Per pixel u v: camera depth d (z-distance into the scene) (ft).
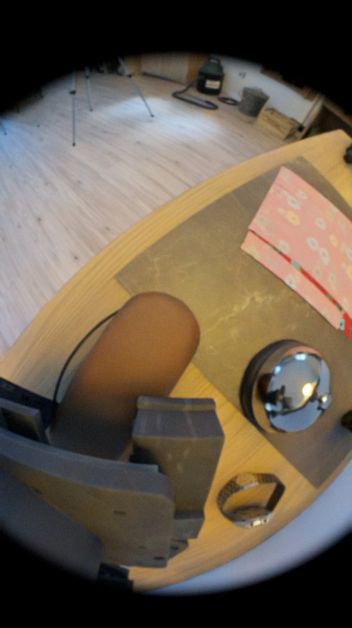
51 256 3.062
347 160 0.666
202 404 0.199
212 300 0.534
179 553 0.420
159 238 0.545
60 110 3.478
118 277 0.523
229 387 0.518
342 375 0.545
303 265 0.549
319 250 0.561
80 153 3.295
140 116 3.524
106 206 3.197
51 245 3.077
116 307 0.522
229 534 0.472
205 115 3.665
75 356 0.505
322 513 0.438
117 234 3.163
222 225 0.555
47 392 0.489
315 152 0.661
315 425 0.524
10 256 3.005
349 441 0.528
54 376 0.495
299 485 0.507
